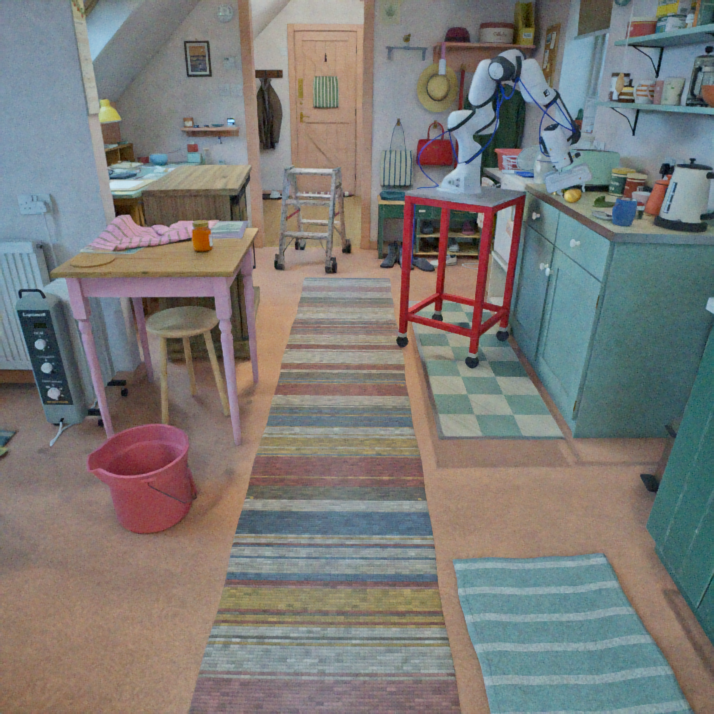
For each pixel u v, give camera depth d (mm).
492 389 2652
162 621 1463
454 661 1370
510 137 4471
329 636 1429
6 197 2255
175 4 3768
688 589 1431
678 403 2208
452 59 4273
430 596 1550
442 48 4001
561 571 1624
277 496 1933
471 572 1623
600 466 2109
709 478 1360
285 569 1634
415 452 2179
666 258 1930
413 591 1566
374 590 1568
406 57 4284
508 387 2671
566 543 1742
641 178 2421
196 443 2223
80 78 2051
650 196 2170
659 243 1905
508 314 3085
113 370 2517
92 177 2222
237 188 2538
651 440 2270
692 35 1903
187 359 2438
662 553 1567
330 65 6783
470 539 1759
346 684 1308
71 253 2369
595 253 2032
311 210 6561
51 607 1490
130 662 1350
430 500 1929
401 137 4561
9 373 2630
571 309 2283
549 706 1254
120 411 2434
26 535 1736
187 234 2189
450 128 2564
